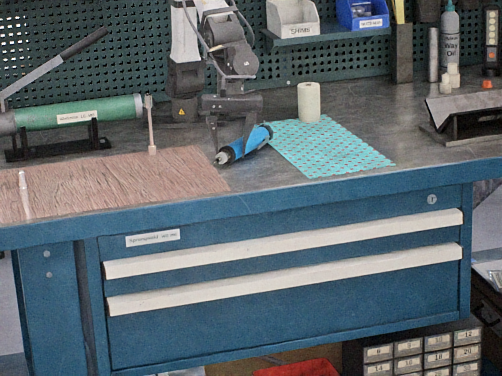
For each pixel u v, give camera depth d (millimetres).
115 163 2491
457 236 2484
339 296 2456
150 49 2877
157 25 2924
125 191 2323
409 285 2493
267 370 2675
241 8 2902
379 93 2902
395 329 2520
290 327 2451
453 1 2993
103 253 2280
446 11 2958
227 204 2281
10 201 2304
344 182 2332
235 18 2411
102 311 2322
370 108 2782
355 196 2349
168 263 2299
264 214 2343
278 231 2364
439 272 2502
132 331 2356
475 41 3103
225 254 2325
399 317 2514
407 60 2962
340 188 2334
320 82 3028
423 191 2422
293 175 2361
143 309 2317
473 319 2684
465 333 2652
